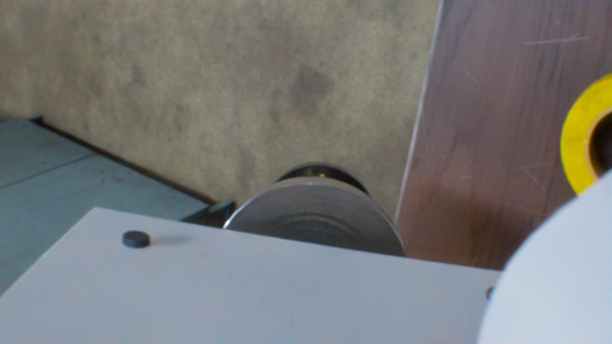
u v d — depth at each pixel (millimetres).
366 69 1115
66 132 1614
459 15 268
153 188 1316
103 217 141
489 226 289
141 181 1337
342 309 117
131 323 100
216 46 1272
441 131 289
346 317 115
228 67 1271
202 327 103
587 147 237
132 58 1407
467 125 281
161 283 115
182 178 1426
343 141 1181
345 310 117
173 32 1321
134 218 144
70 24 1493
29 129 1506
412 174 303
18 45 1639
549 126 261
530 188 274
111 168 1372
